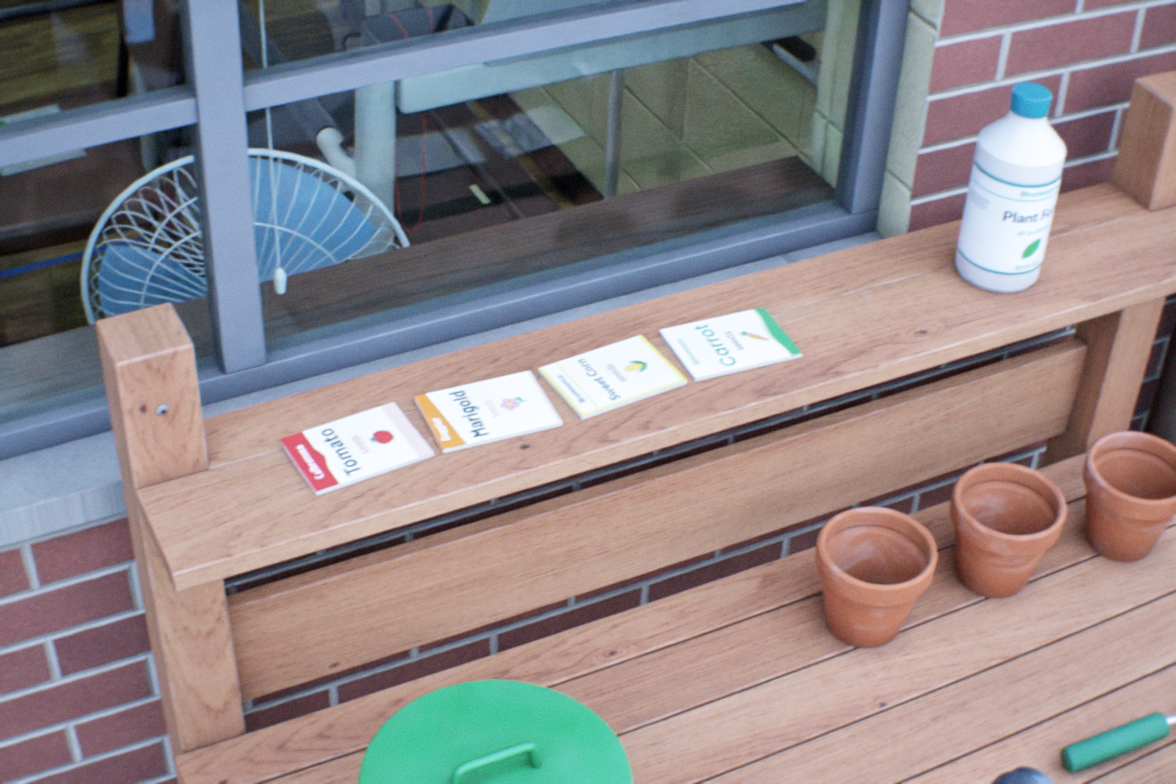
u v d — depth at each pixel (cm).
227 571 148.1
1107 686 188.2
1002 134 174.0
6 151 149.0
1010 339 179.1
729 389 168.1
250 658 178.7
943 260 187.2
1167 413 235.6
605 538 193.1
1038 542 190.4
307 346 178.3
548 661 188.6
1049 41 192.7
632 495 191.0
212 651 169.9
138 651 183.4
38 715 182.0
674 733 181.3
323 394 165.1
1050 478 215.5
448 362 169.7
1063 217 195.3
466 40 165.0
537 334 173.8
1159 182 195.3
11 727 181.2
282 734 178.8
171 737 181.7
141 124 153.9
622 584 213.6
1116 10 194.7
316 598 178.0
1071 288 184.1
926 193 197.9
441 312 183.8
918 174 195.5
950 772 178.2
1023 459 237.9
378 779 153.0
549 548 189.8
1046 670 189.9
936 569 202.0
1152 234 193.5
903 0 186.0
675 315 177.2
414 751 155.7
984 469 198.8
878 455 207.0
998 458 234.9
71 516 165.0
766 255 199.2
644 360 170.5
